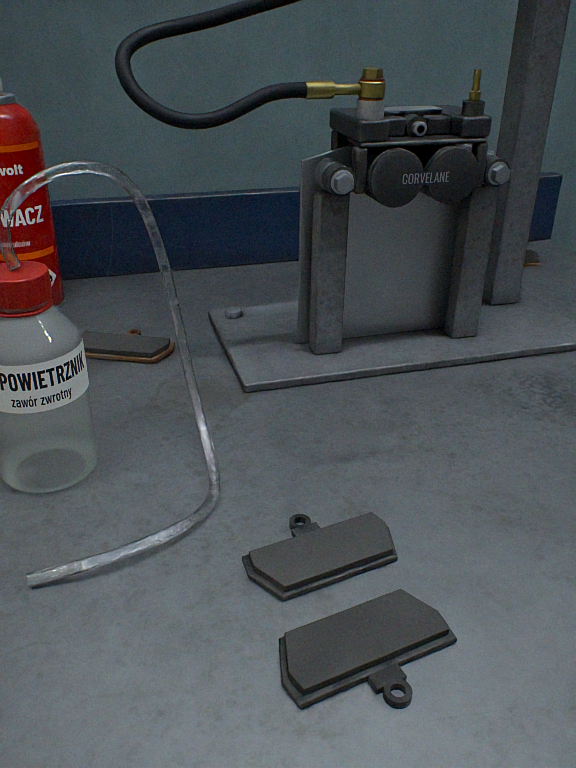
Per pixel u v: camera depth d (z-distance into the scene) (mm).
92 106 705
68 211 710
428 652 324
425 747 285
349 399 531
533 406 525
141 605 350
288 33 724
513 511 417
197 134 745
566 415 514
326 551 373
